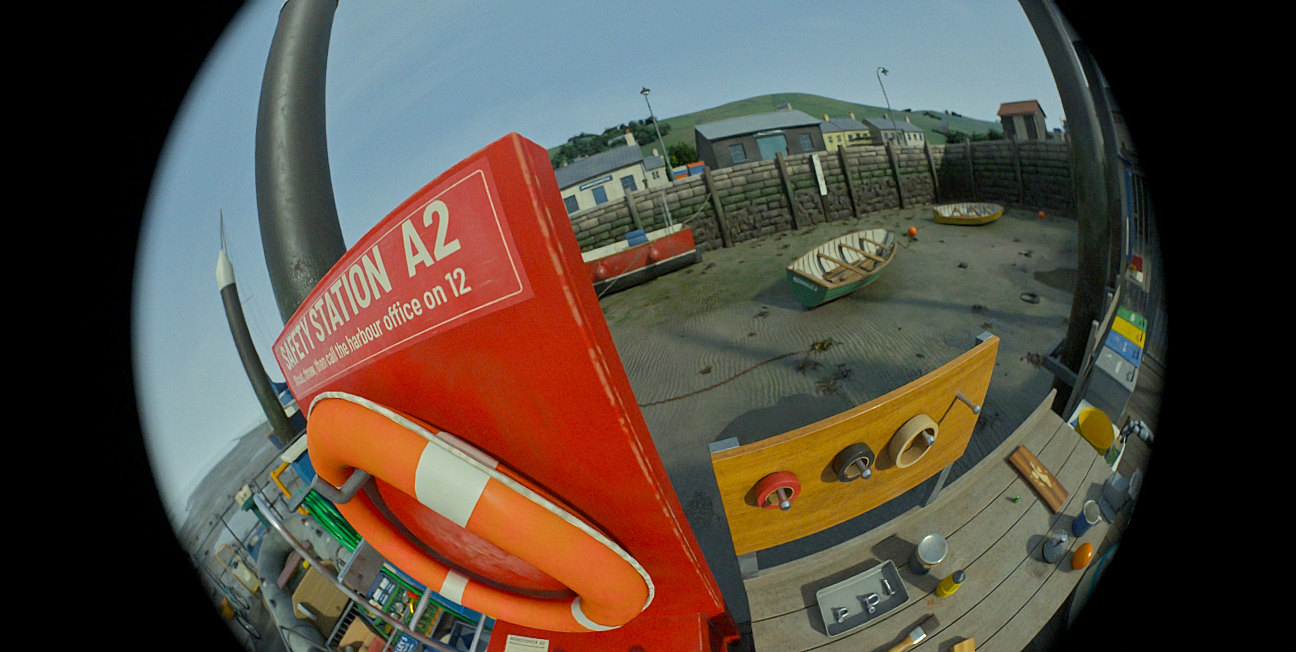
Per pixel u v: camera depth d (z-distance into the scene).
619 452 0.296
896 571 0.386
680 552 0.377
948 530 0.398
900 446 0.309
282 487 1.288
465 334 0.252
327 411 0.208
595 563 0.253
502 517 0.220
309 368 0.289
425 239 0.219
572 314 0.243
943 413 0.320
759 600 0.510
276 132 0.315
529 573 0.447
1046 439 0.319
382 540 0.346
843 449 0.336
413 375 0.274
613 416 0.278
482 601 0.405
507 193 0.207
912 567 0.372
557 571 0.239
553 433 0.290
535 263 0.228
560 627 0.375
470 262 0.227
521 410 0.281
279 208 0.431
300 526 1.011
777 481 0.329
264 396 1.867
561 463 0.306
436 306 0.242
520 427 0.289
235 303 1.436
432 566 0.409
